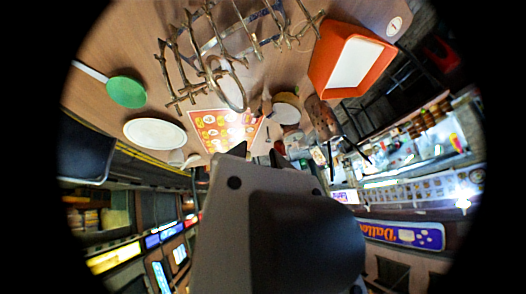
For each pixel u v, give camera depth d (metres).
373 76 0.154
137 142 0.210
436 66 0.519
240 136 0.408
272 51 0.152
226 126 0.324
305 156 5.818
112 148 0.308
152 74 0.112
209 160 0.544
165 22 0.063
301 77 0.218
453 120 1.385
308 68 0.197
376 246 2.735
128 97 0.112
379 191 2.871
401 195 2.110
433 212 1.182
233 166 0.052
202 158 0.514
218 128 0.321
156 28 0.063
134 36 0.054
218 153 0.071
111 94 0.081
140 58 0.081
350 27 0.088
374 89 1.406
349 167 4.304
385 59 0.115
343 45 0.093
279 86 0.232
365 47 0.108
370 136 1.172
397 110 1.320
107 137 0.280
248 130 0.383
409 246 1.474
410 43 0.534
